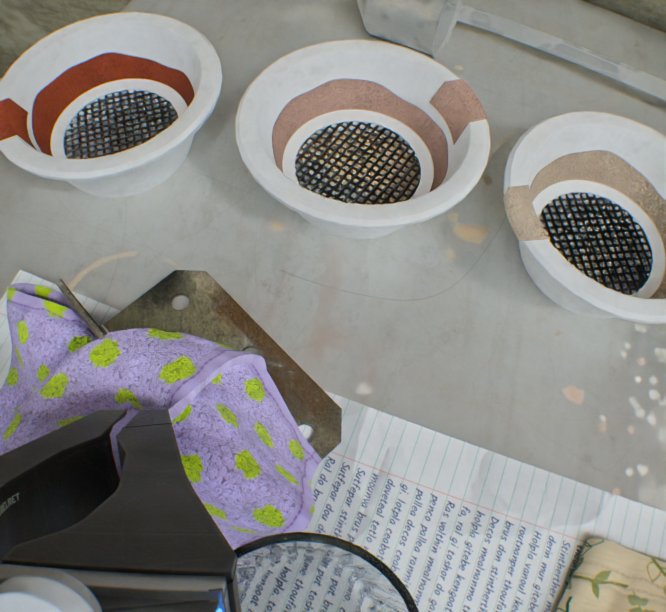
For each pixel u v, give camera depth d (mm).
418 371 274
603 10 405
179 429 187
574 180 311
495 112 348
